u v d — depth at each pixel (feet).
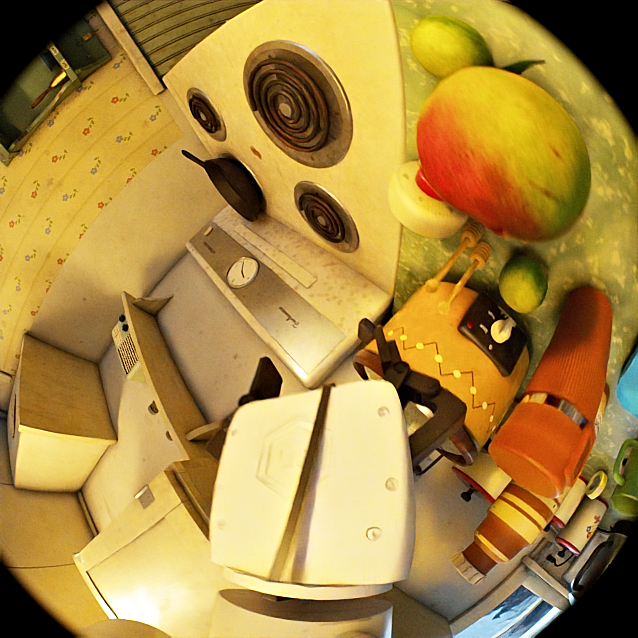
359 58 0.402
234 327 2.311
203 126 1.500
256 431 0.386
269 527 0.233
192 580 0.608
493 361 0.677
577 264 0.352
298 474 0.293
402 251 1.160
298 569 0.178
